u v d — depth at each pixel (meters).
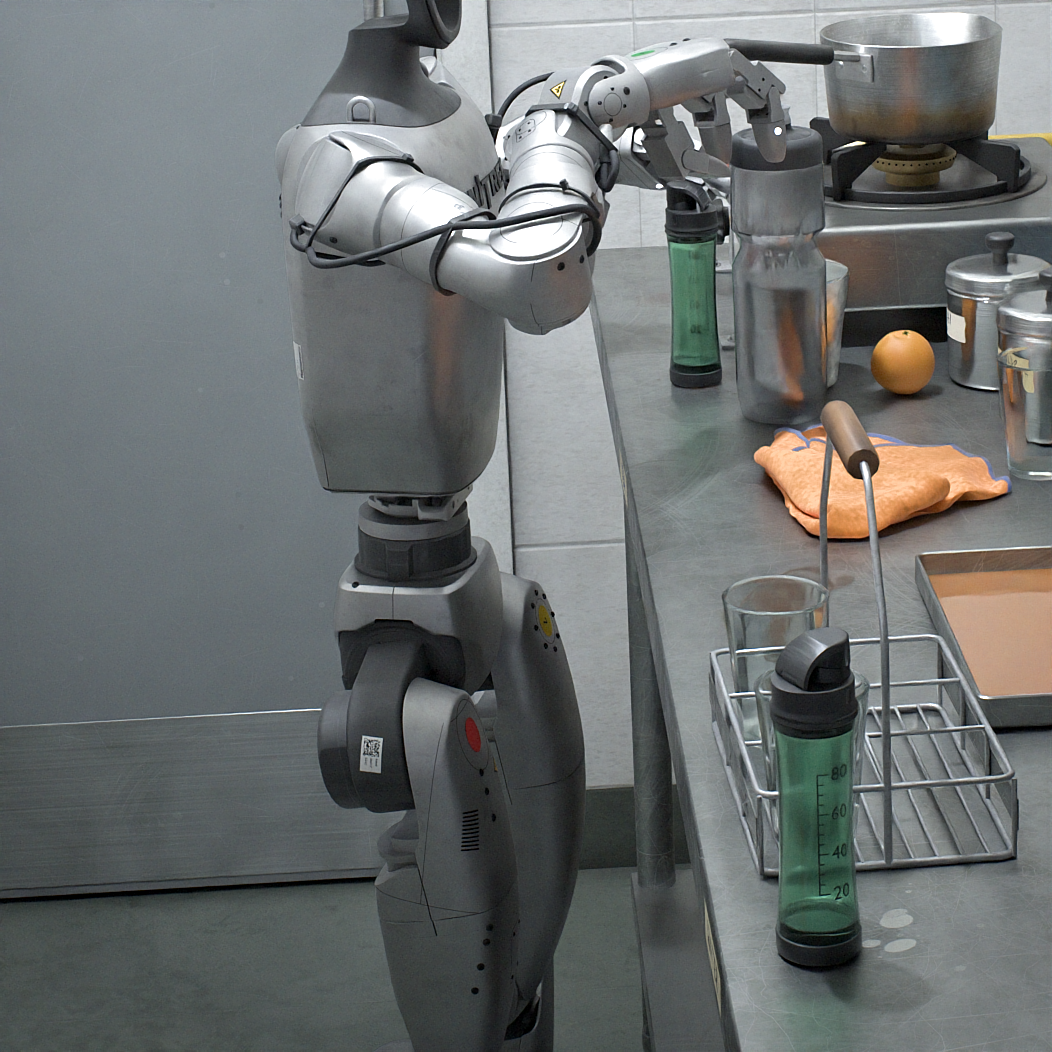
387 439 2.270
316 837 3.537
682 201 2.449
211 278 3.380
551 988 2.582
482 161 2.303
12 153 3.336
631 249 2.925
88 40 3.312
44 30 3.307
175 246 3.369
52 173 3.344
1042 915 1.556
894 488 2.142
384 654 2.313
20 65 3.315
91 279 3.373
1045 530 2.115
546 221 2.034
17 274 3.367
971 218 2.557
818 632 1.500
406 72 2.272
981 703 1.782
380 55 2.261
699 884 1.662
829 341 2.440
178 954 3.401
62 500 3.429
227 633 3.475
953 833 1.643
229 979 3.339
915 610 1.977
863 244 2.547
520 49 3.342
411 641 2.321
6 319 3.378
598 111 2.164
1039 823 1.662
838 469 2.169
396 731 2.248
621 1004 3.251
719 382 2.489
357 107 2.246
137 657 3.476
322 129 2.230
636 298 2.751
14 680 3.475
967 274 2.423
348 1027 3.225
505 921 2.286
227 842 3.532
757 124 2.274
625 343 2.610
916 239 2.548
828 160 2.761
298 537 3.453
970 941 1.532
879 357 2.419
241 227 3.368
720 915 1.570
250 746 3.507
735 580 2.043
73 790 3.508
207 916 3.489
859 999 1.479
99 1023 3.255
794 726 1.483
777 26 3.351
